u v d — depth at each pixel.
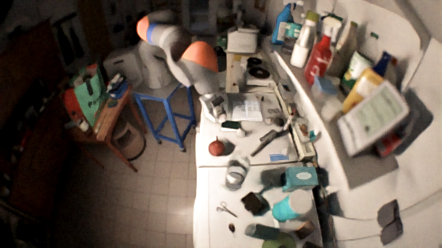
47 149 0.936
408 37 0.177
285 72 1.201
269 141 0.868
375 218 0.269
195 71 0.486
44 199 0.681
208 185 0.694
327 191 0.645
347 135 0.300
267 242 0.502
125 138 1.530
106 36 2.454
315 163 0.748
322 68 0.418
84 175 1.325
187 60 0.475
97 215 1.053
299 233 0.510
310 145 0.806
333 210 0.563
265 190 0.685
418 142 0.194
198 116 2.123
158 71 1.084
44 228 0.504
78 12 1.321
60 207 0.913
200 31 4.368
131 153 1.524
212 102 0.629
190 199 1.378
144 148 1.694
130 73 1.858
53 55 0.955
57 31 1.026
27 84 0.603
